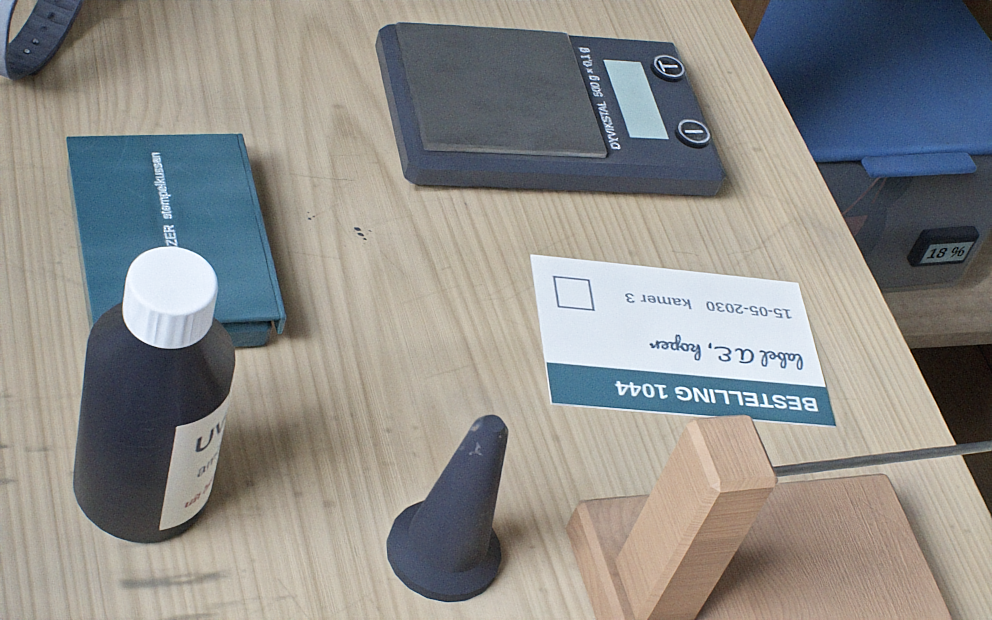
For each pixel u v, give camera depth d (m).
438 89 0.634
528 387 0.578
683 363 0.600
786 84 1.219
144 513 0.492
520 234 0.624
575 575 0.533
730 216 0.656
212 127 0.623
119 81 0.628
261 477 0.530
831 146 1.185
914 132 1.219
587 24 0.713
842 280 0.648
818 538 0.544
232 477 0.527
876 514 0.556
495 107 0.635
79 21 0.644
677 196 0.657
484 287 0.603
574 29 0.708
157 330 0.448
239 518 0.518
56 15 0.630
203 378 0.464
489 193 0.634
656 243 0.637
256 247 0.568
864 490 0.561
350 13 0.682
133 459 0.474
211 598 0.498
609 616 0.513
